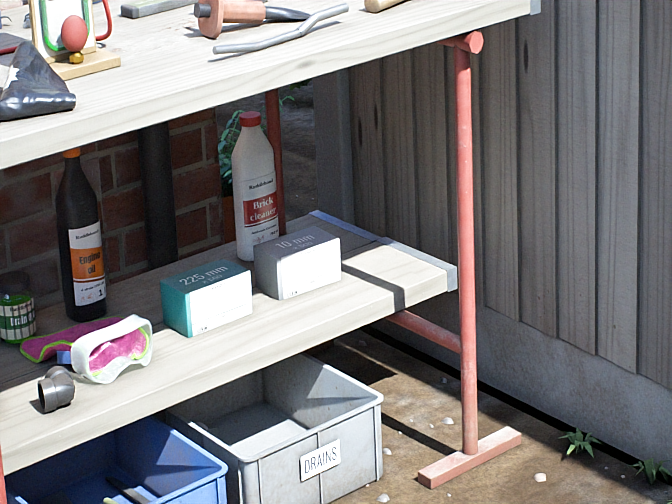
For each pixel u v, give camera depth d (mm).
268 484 2875
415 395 3355
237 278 3044
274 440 3202
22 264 3235
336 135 3574
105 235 3347
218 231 3527
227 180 4129
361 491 3018
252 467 2844
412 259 3279
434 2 2844
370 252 3326
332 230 3449
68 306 3099
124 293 3208
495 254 3267
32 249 3241
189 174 3448
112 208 3341
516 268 3216
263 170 3282
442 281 3213
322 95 3584
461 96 2871
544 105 3057
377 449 3025
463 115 2880
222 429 3256
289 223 3502
